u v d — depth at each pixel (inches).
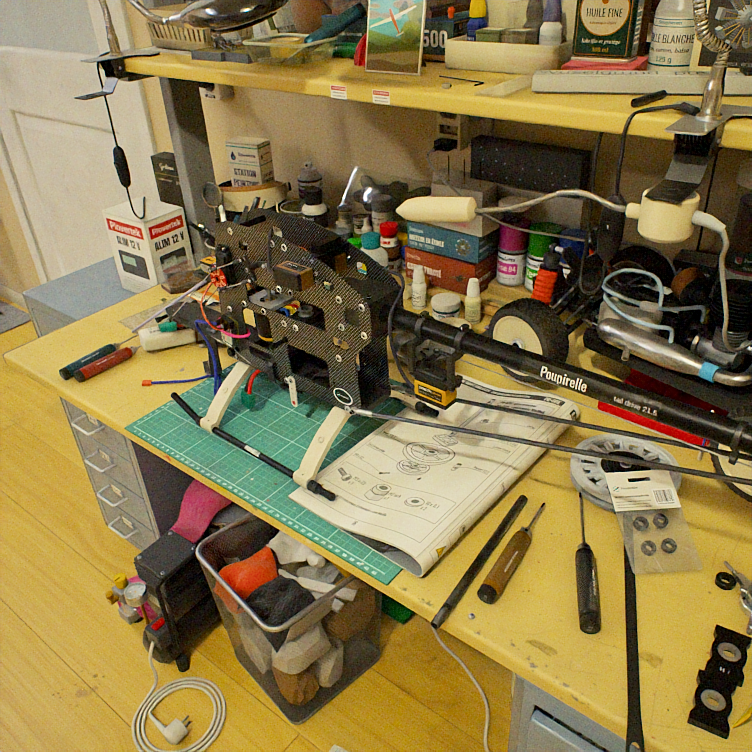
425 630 60.06
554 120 26.78
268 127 61.23
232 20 28.50
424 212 27.36
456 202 26.72
